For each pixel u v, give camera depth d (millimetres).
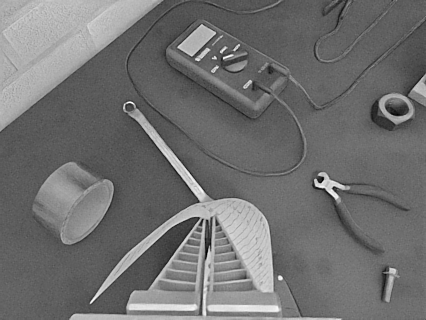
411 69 569
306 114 557
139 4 693
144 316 149
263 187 515
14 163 578
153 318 148
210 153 543
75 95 622
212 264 195
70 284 488
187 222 506
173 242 496
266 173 520
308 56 602
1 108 612
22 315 478
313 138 538
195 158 546
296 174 518
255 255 346
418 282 442
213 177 530
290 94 575
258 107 533
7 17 522
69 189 444
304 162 524
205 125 568
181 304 156
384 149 519
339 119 547
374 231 473
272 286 391
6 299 489
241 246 318
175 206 518
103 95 616
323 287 451
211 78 560
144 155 558
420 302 433
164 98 599
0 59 554
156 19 672
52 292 486
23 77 605
